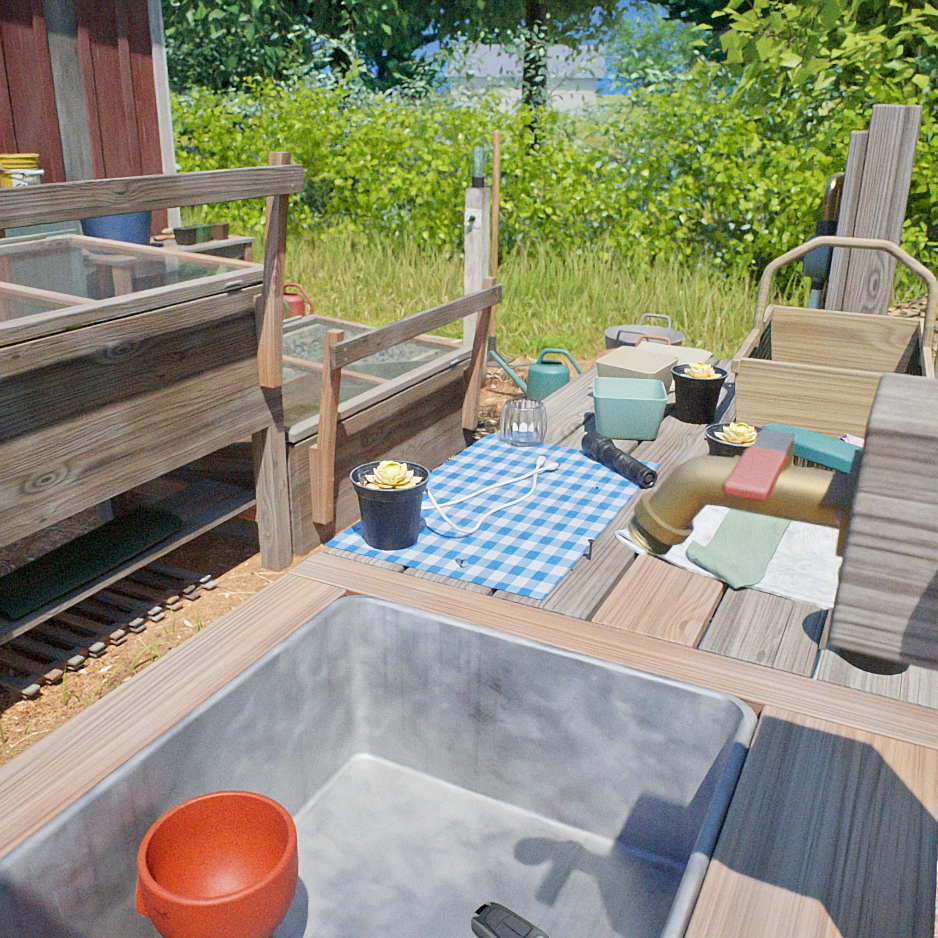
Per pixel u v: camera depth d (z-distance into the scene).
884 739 0.731
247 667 0.819
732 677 0.810
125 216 4.532
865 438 0.380
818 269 1.893
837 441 1.197
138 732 0.728
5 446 1.851
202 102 9.881
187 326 2.257
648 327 4.738
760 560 0.997
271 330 2.467
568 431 1.426
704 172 7.709
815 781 0.684
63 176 4.678
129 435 2.149
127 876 0.703
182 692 0.779
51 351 1.911
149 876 0.647
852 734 0.737
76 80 4.661
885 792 0.673
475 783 0.942
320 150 8.169
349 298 6.666
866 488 0.385
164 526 2.464
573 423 1.462
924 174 6.051
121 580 2.656
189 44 9.707
